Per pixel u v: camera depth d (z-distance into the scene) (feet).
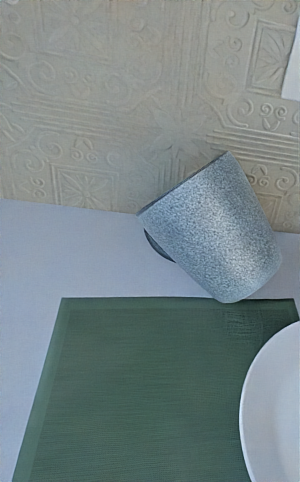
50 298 1.077
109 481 0.796
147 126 1.213
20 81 1.106
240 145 1.276
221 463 0.864
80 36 1.050
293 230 1.505
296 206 1.439
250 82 1.159
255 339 1.116
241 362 1.055
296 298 1.267
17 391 0.886
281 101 1.200
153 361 1.004
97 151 1.249
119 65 1.102
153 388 0.954
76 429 0.851
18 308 1.035
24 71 1.091
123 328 1.052
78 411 0.878
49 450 0.812
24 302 1.051
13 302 1.045
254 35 1.084
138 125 1.209
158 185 1.340
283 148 1.295
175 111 1.192
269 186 1.378
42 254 1.180
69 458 0.809
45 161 1.255
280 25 1.074
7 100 1.133
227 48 1.098
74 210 1.344
